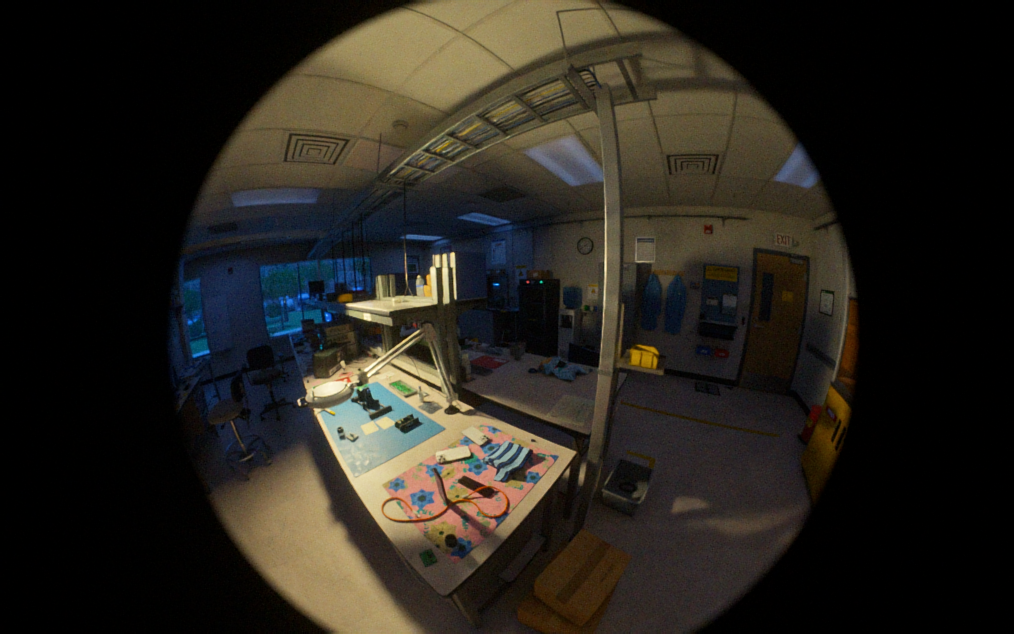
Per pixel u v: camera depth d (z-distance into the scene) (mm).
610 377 863
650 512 1308
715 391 2846
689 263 3075
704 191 2213
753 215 2260
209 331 2682
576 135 1556
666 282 3363
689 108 917
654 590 758
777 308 2305
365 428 1101
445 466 891
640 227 3413
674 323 3361
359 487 727
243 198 1397
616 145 655
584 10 387
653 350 1107
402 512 653
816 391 1594
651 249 3389
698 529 1058
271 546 744
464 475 823
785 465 1225
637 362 1082
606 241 769
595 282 4107
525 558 957
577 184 2662
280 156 1100
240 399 1315
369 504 660
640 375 3644
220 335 2935
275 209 2066
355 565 900
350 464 835
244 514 845
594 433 950
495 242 5290
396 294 2131
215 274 2657
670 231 3139
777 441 1561
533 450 993
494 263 5429
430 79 878
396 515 637
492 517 661
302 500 1250
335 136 1176
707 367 3174
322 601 568
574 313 4110
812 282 1819
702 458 1703
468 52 705
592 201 3313
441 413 1293
